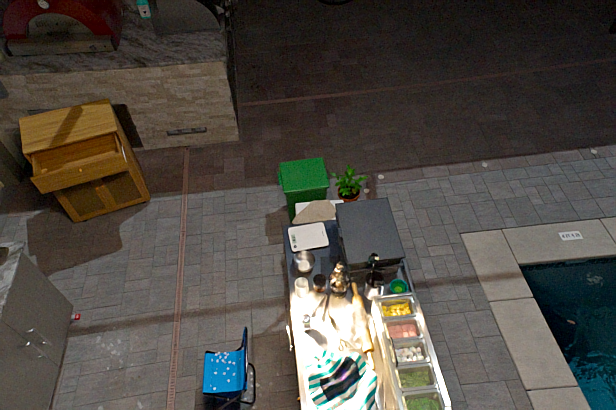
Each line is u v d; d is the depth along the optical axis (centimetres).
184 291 366.0
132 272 378.0
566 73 508.9
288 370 326.7
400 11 594.4
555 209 403.5
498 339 337.0
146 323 351.4
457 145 452.5
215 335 343.6
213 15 403.4
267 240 392.2
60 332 325.2
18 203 424.4
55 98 407.6
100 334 348.0
